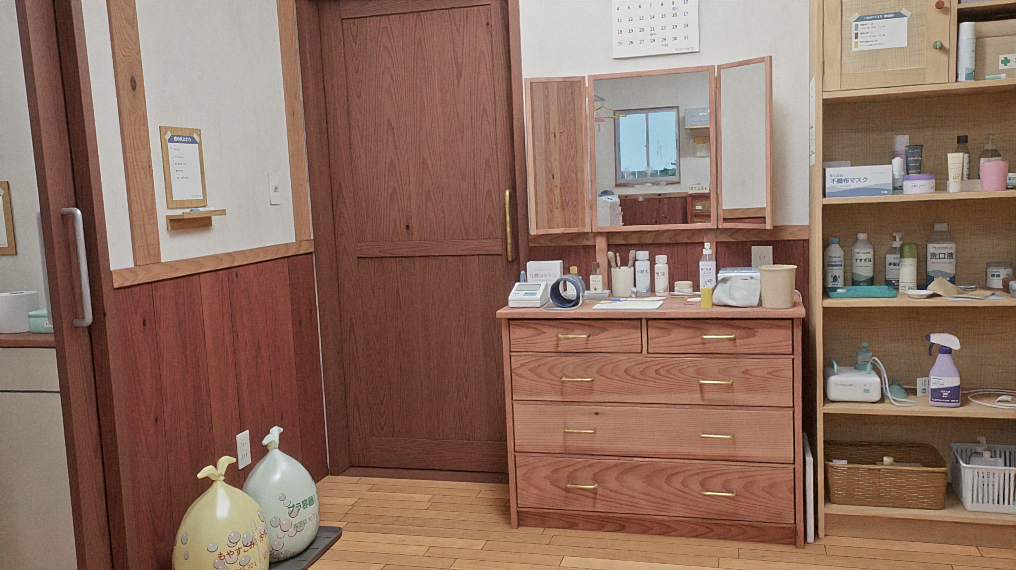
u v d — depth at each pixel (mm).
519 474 2950
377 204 3544
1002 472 2681
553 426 2897
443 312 3527
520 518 2997
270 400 3207
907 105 2869
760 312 2654
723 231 3078
